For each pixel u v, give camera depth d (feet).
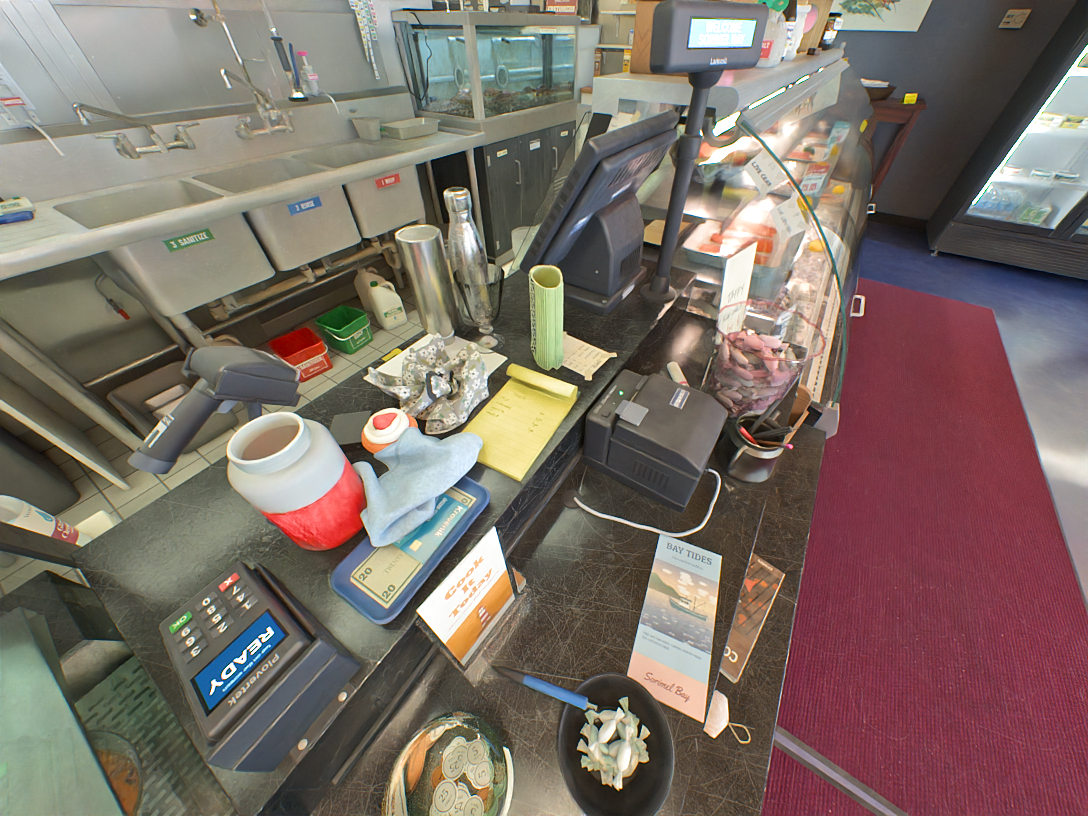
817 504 5.018
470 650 1.543
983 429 5.995
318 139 6.759
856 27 10.195
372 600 1.376
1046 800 3.107
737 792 1.839
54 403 5.441
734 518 2.043
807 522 2.849
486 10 14.036
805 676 3.684
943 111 10.317
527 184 9.347
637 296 2.973
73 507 4.893
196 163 5.583
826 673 3.703
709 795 1.831
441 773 1.315
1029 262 9.522
